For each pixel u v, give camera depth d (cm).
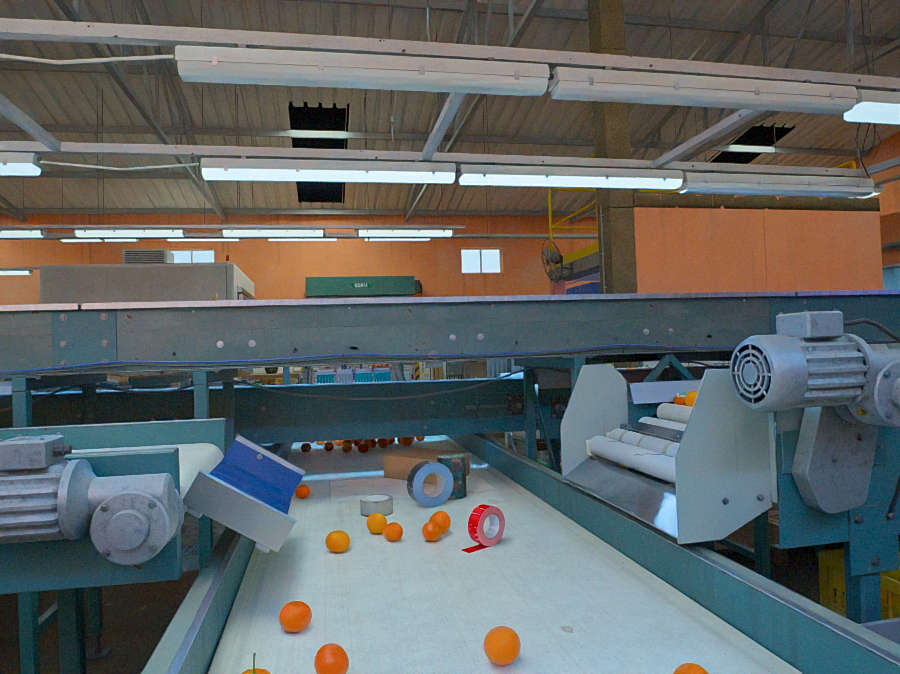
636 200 636.8
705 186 352.1
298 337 206.7
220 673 98.7
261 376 1082.9
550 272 728.7
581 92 217.6
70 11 566.2
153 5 827.5
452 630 111.9
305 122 1133.7
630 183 344.7
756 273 661.2
